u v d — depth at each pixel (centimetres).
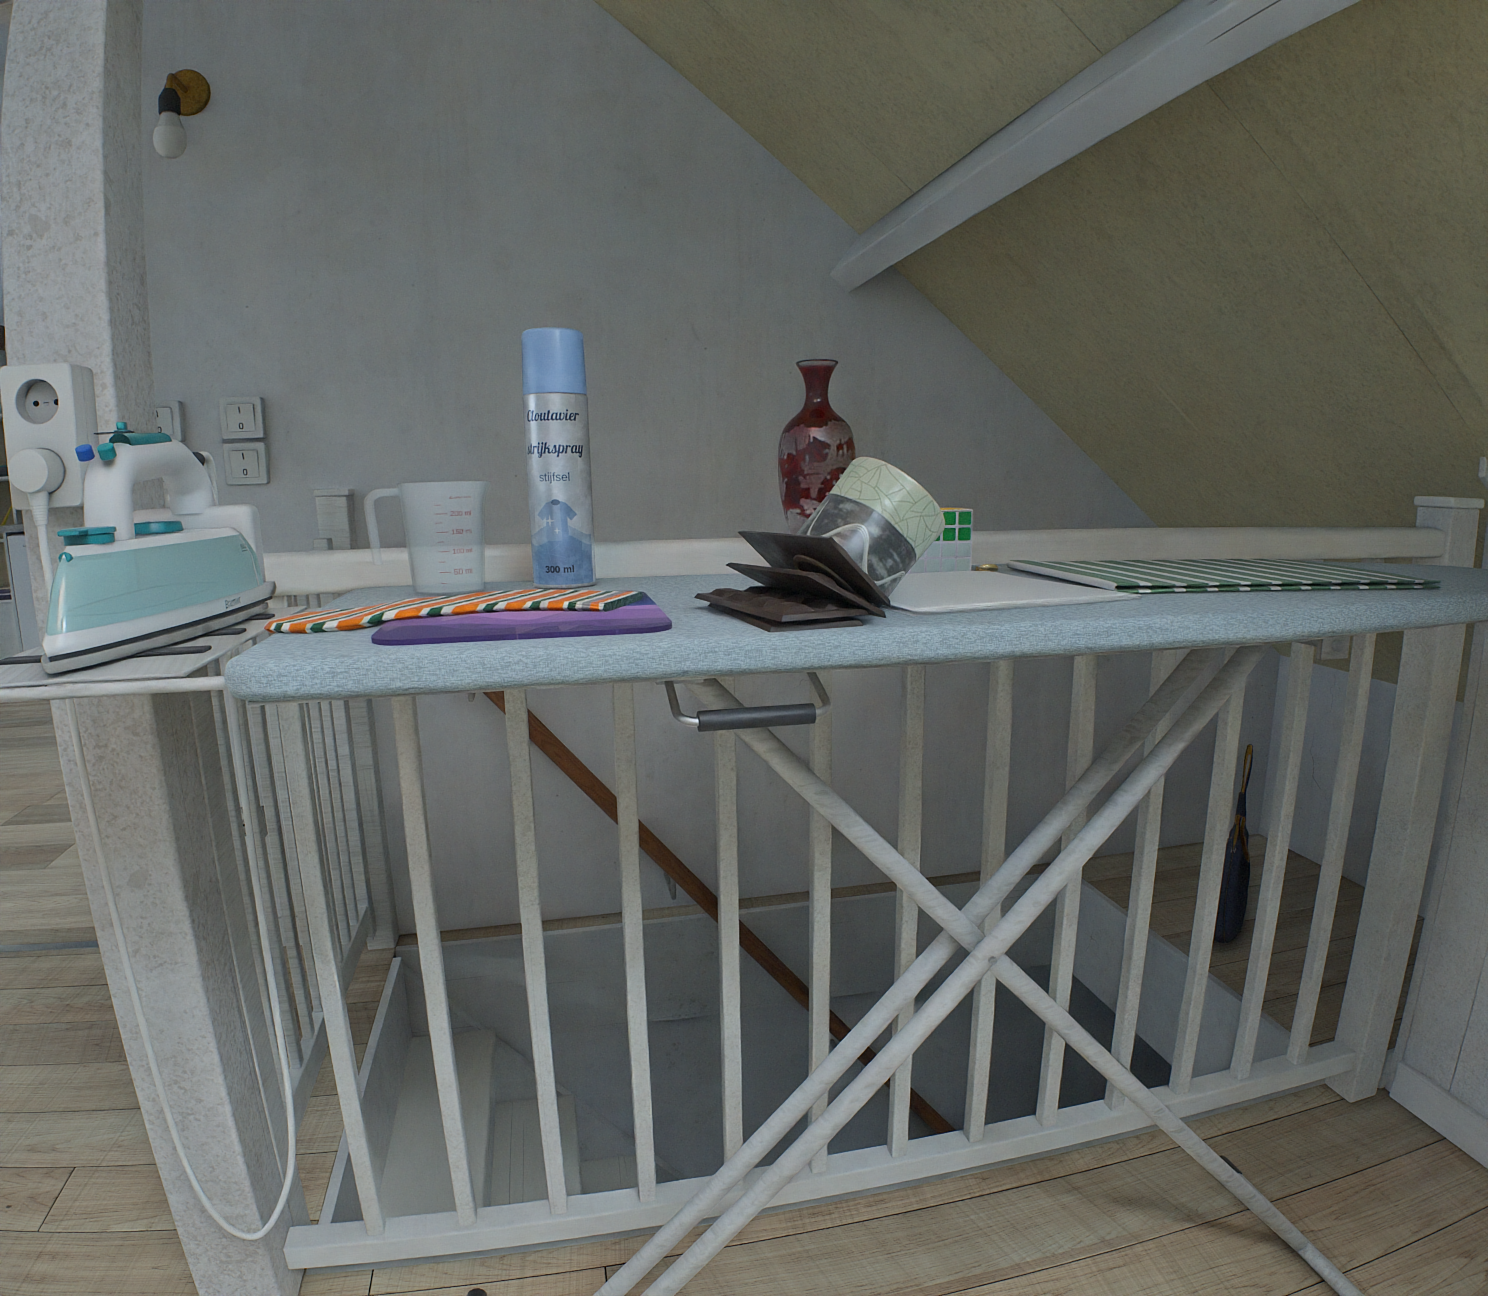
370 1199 101.0
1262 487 166.0
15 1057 145.4
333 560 84.7
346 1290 103.8
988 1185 122.1
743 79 159.9
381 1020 164.0
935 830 220.4
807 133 163.4
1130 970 118.1
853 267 176.9
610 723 197.1
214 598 63.7
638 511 189.1
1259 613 60.3
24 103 67.4
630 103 172.0
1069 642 57.0
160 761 82.0
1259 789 240.5
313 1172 124.2
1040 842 84.0
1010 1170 124.8
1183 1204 115.8
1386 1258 101.6
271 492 172.7
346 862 170.3
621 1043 208.3
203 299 162.6
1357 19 73.8
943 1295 104.0
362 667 48.1
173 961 85.7
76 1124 129.9
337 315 168.7
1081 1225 113.7
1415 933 183.9
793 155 174.4
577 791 198.7
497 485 181.9
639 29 166.0
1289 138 92.9
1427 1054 127.4
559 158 171.5
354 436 174.0
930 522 58.1
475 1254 110.9
